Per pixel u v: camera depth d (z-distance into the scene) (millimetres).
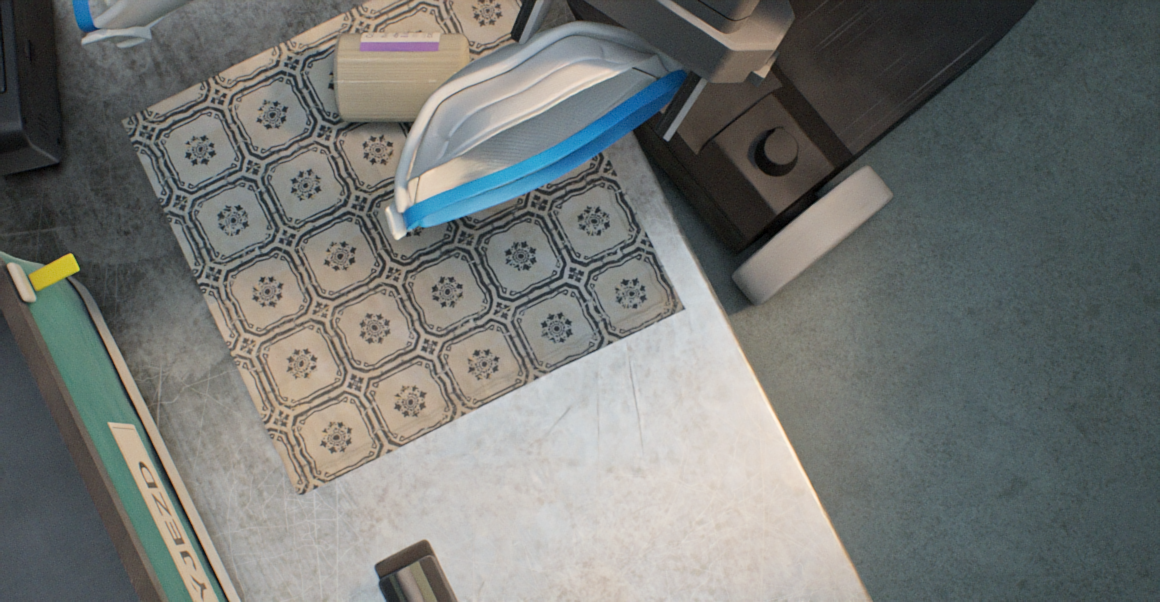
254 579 887
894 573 1673
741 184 1514
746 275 1573
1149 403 1692
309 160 912
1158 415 1690
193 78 921
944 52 1565
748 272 1567
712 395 897
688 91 632
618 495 891
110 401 799
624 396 897
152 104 919
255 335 901
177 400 899
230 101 917
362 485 892
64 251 909
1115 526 1677
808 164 1509
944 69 1563
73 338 797
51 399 724
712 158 1523
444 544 888
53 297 795
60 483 886
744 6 575
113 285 907
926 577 1672
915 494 1682
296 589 886
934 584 1671
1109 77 1734
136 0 694
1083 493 1681
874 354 1700
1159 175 1721
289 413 896
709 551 887
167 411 898
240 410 898
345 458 893
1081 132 1727
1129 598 1668
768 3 608
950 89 1734
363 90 865
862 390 1696
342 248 906
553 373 899
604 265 905
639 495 891
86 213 912
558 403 897
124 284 907
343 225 908
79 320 819
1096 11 1743
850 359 1700
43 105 885
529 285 903
